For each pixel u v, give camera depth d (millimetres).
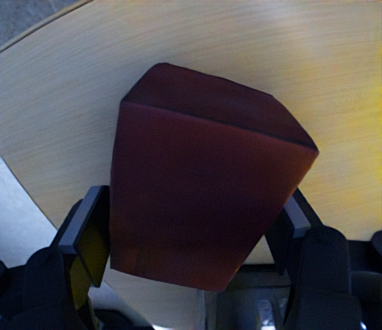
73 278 64
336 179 121
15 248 1644
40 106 107
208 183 64
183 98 62
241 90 86
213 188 65
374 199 128
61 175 132
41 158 126
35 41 88
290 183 62
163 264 89
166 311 238
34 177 135
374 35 76
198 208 70
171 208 71
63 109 107
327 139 107
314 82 92
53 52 91
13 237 1547
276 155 57
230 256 83
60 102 105
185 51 90
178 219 74
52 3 673
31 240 1535
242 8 78
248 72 93
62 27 84
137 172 64
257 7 77
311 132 106
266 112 69
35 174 134
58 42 88
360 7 71
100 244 84
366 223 141
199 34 85
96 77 98
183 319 250
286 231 67
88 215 79
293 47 85
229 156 59
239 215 70
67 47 90
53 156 125
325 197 129
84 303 68
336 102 96
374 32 76
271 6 76
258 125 58
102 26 85
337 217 139
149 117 54
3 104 106
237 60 90
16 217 1391
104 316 2299
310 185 125
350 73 88
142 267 92
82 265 71
